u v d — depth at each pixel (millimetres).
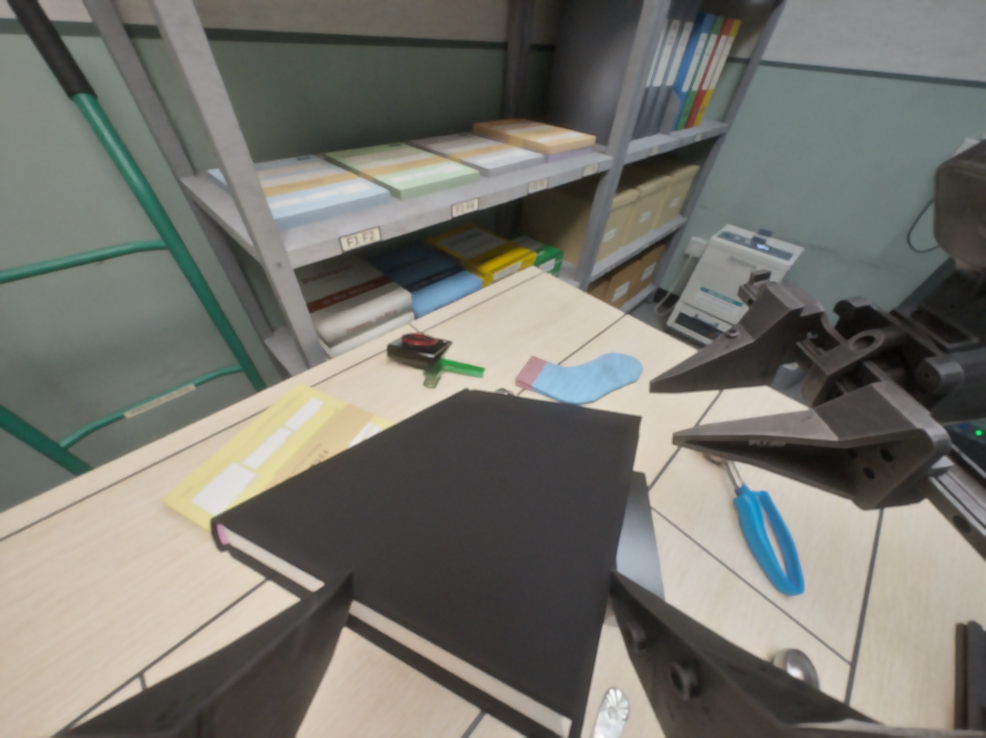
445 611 102
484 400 282
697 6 1052
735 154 1630
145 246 584
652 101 1152
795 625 369
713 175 1725
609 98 1038
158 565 374
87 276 700
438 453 194
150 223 725
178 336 867
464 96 1077
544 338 689
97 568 369
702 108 1424
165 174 703
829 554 424
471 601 105
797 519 453
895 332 151
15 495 801
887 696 333
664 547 418
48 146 588
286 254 509
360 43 820
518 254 1098
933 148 1246
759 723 57
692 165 1685
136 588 358
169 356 875
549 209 1361
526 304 770
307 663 83
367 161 774
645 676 87
